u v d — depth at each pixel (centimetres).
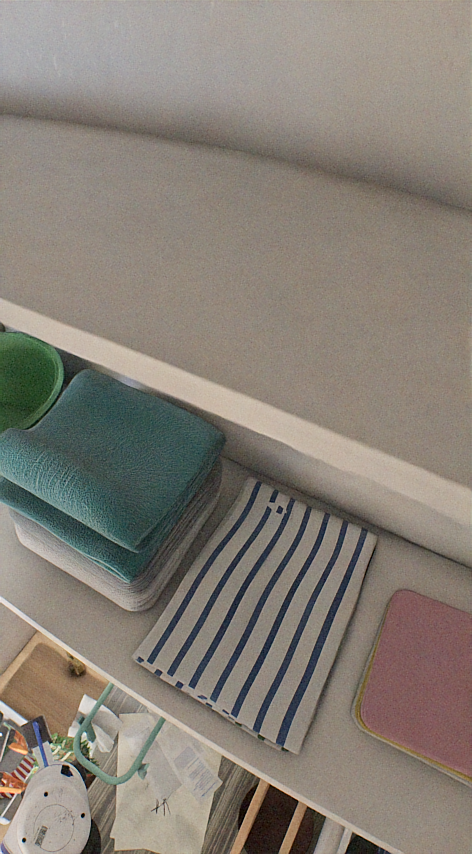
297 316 31.7
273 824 110.9
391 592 70.2
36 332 31.8
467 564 73.5
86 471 62.0
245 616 65.2
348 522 75.8
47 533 65.2
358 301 33.5
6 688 129.5
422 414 25.7
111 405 73.5
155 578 66.1
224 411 27.2
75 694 130.3
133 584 61.9
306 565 71.0
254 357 28.3
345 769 53.7
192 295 32.9
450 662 60.5
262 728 55.1
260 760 54.2
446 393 27.0
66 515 63.1
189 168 52.2
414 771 53.5
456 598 69.7
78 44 60.3
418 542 76.1
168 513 63.9
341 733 56.6
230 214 43.2
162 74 57.5
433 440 24.3
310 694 58.3
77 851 60.7
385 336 30.7
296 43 49.0
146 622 65.5
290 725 55.4
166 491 64.3
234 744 55.3
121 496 60.5
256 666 60.5
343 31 46.3
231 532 74.1
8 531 74.0
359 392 26.6
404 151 49.7
